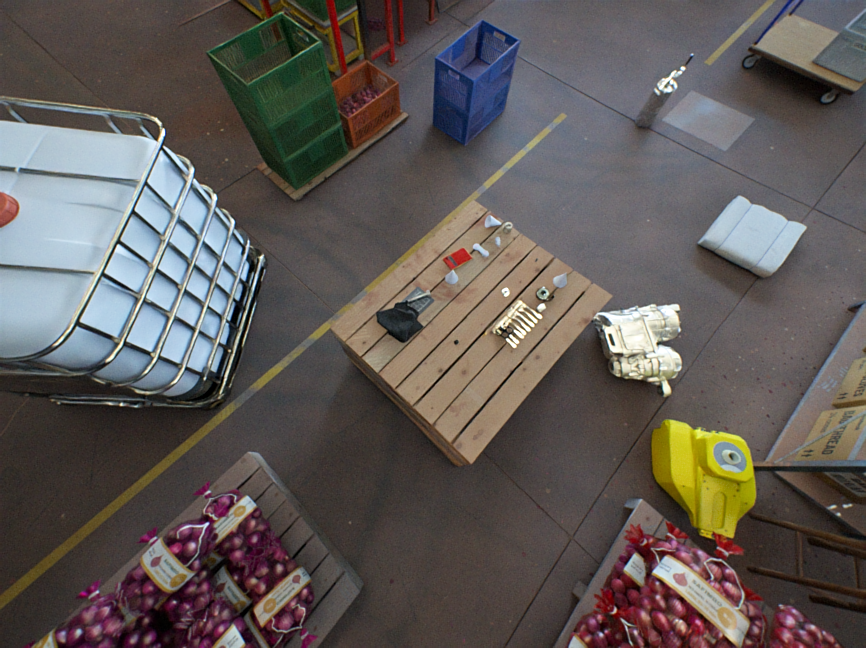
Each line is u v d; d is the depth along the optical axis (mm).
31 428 2420
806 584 1911
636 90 3707
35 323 1463
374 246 2990
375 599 2077
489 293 2183
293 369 2573
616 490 2303
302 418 2442
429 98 3668
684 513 2266
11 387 1868
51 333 1468
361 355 1871
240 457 2349
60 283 1529
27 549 2176
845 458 2042
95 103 3527
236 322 2601
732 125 3515
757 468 2332
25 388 1880
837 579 2170
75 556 2160
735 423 2475
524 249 2138
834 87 3444
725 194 3212
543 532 2208
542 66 3848
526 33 4041
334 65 3665
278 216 3092
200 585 1789
